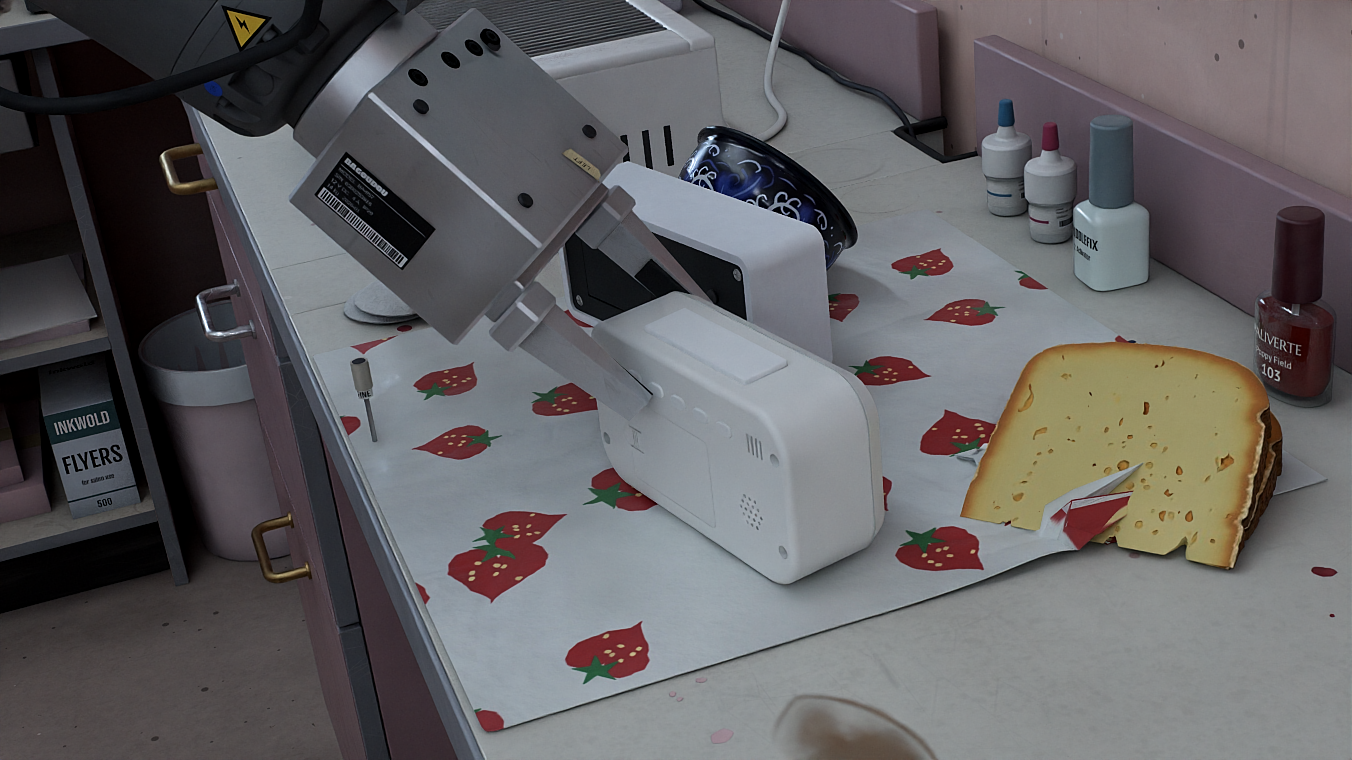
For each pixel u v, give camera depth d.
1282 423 0.751
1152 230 0.902
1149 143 0.885
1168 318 0.848
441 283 0.691
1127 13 0.921
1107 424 0.712
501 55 0.726
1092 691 0.606
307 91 0.687
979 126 1.051
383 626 1.413
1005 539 0.690
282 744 2.062
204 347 2.484
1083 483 0.699
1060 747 0.582
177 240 2.679
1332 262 0.773
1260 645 0.619
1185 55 0.881
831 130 1.130
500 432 0.812
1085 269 0.885
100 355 2.416
